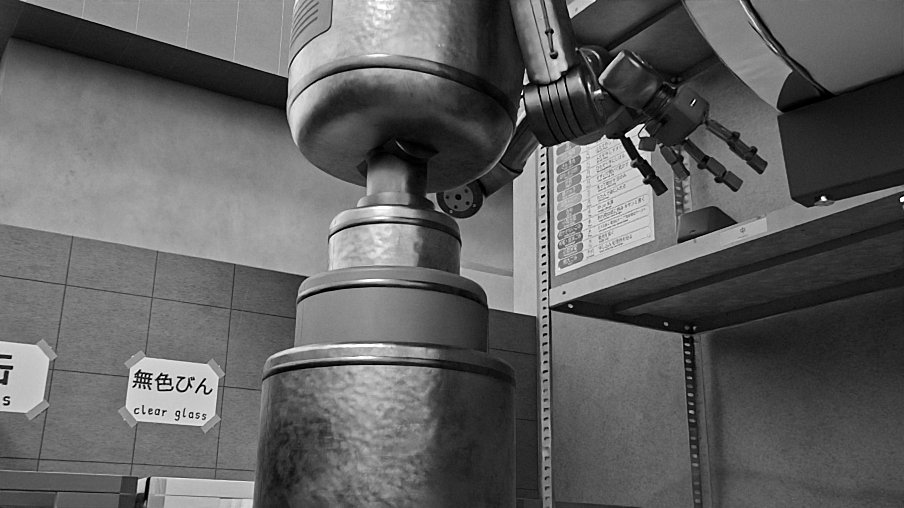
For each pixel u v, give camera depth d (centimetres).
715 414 236.8
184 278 248.9
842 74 50.7
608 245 281.4
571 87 139.7
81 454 226.3
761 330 229.3
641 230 270.4
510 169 196.7
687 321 243.8
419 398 129.9
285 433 133.1
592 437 273.2
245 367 251.5
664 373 253.6
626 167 280.6
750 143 242.3
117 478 174.3
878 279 202.1
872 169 50.5
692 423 236.2
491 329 294.9
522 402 294.2
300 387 133.4
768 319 228.1
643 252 268.4
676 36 245.4
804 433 214.8
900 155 49.6
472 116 148.3
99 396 231.3
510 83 153.9
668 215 262.5
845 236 179.7
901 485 194.5
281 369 136.9
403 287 138.4
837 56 49.4
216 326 250.1
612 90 172.8
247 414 248.7
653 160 271.5
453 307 140.8
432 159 158.5
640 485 254.2
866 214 169.0
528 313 309.4
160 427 236.8
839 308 212.6
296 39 158.0
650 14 235.9
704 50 251.8
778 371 223.3
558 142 144.8
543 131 142.3
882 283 201.2
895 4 45.8
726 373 236.0
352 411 129.1
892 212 167.9
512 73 154.4
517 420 291.6
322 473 127.8
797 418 216.9
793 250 188.5
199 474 238.8
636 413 259.9
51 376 227.0
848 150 51.4
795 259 188.2
